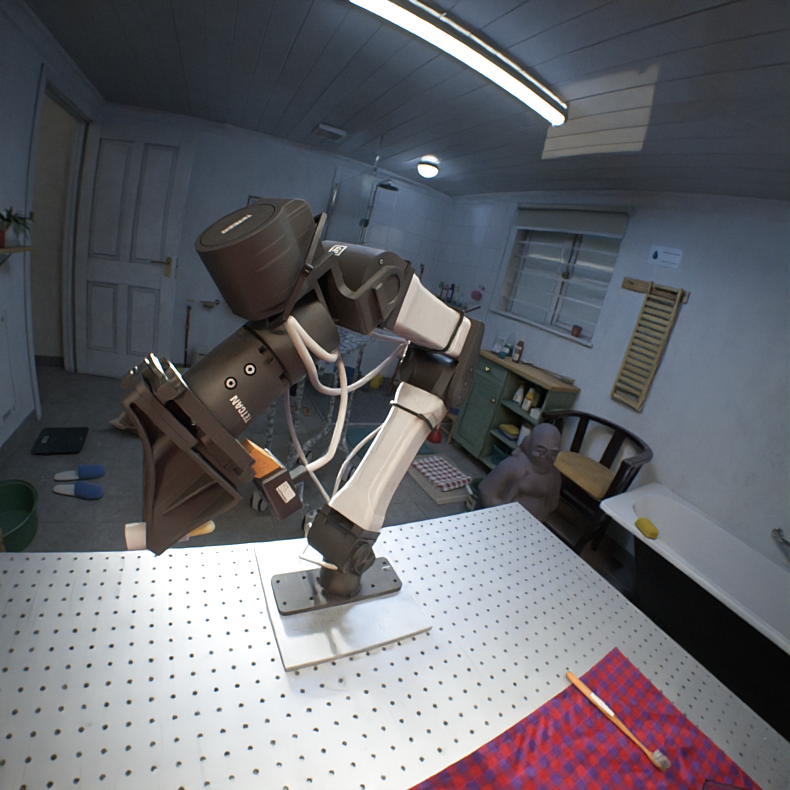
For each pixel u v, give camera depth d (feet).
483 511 2.665
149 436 0.624
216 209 8.644
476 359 1.611
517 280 9.663
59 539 3.701
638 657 1.512
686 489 5.284
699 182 4.473
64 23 3.029
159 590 1.365
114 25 3.249
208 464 0.681
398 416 1.552
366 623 1.495
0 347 4.125
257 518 5.451
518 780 0.927
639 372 6.107
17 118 3.426
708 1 1.603
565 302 8.381
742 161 3.370
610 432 6.761
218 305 9.746
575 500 7.375
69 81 4.468
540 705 1.239
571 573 2.138
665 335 5.640
